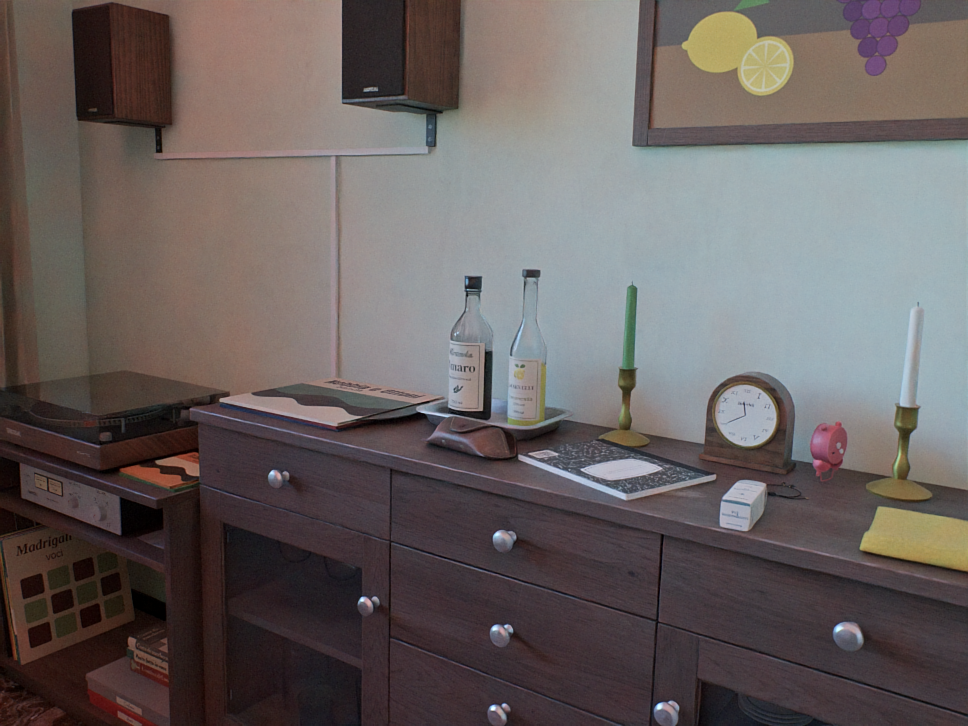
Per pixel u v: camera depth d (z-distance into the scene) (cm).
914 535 110.7
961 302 133.1
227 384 232.6
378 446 149.5
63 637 230.2
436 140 184.9
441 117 183.5
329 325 208.9
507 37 172.3
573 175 167.7
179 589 179.8
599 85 162.5
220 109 221.7
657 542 120.5
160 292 244.4
